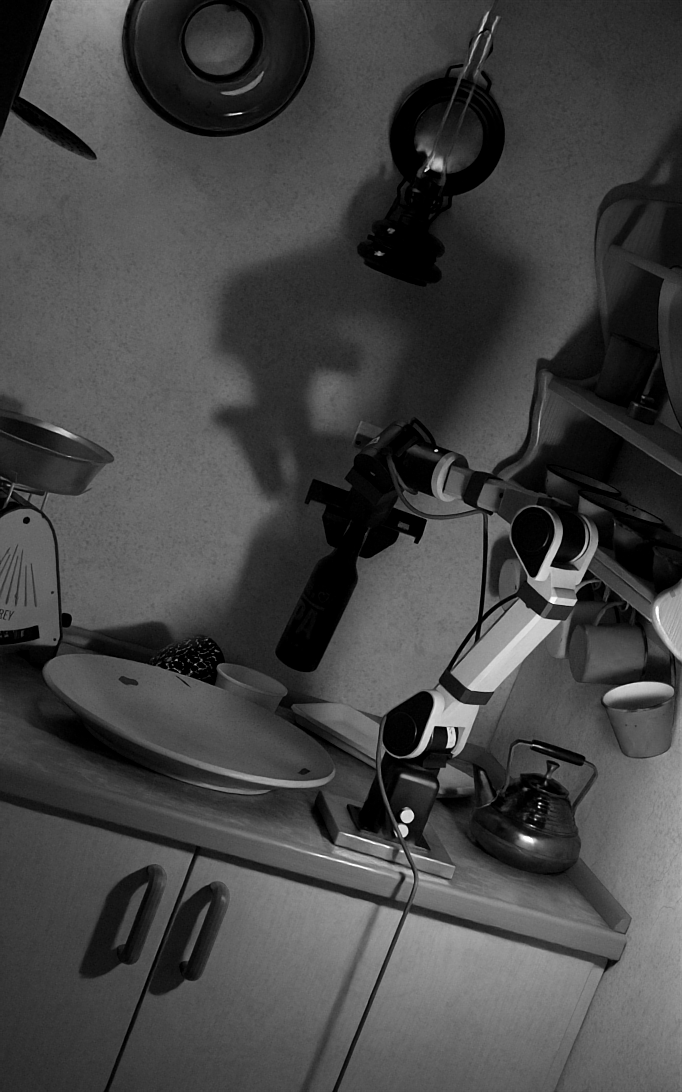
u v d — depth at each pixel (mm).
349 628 3511
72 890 2877
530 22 3349
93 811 2837
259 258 3349
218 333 3363
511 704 3573
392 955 2987
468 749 3580
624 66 3392
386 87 3327
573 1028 3072
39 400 3333
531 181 3405
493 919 2981
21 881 2861
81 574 3407
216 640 3472
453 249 3405
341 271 3379
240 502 3431
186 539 3427
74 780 2836
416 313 3416
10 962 2883
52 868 2865
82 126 3253
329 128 3325
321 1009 2984
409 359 3430
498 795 3160
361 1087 3023
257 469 3424
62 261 3293
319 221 3354
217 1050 2968
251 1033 2972
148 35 3191
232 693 3268
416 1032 3020
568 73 3378
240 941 2939
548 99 3381
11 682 3125
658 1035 2898
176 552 3428
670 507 3282
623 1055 2961
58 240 3285
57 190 3268
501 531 3524
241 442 3409
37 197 3264
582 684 3371
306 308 3381
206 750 3102
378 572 3499
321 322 3390
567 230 3434
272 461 3426
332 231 3362
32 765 2834
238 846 2886
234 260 3343
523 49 3356
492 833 3124
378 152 3347
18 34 2180
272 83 3237
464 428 3474
